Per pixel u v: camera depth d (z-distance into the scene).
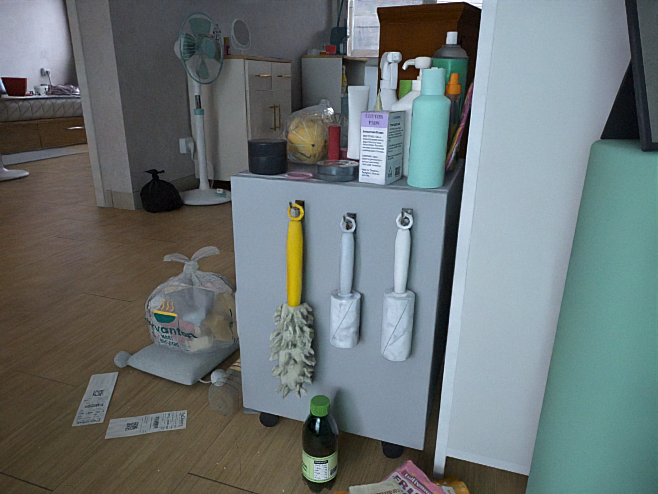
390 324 0.728
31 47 5.562
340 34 4.779
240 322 0.878
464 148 2.733
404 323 0.724
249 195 0.790
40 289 1.581
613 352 0.512
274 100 3.045
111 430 0.951
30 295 1.537
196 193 2.700
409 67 2.444
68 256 1.873
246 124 2.786
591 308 0.522
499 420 0.776
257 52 3.588
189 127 2.911
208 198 2.654
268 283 0.832
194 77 2.545
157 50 2.567
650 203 0.457
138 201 2.551
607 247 0.496
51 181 3.200
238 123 2.799
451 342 0.760
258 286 0.840
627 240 0.478
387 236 0.734
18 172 3.319
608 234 0.493
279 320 0.774
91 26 2.287
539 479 0.629
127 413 1.004
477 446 0.805
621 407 0.522
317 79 4.340
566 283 0.570
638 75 0.440
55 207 2.569
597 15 0.570
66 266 1.775
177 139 2.816
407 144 0.775
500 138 0.646
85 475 0.846
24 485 0.824
